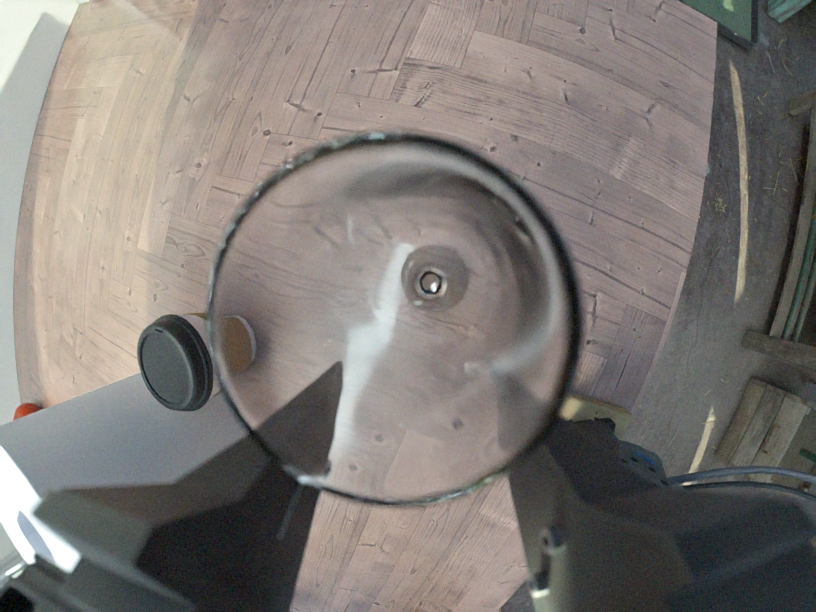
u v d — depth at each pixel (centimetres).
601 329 24.1
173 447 18.7
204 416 23.2
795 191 78.7
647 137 21.4
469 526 27.6
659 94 20.6
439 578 29.0
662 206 22.0
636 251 22.9
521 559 27.5
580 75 21.6
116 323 30.8
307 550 30.7
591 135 22.3
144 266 29.1
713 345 93.7
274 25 24.3
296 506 7.0
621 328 23.8
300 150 25.5
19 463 9.2
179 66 26.1
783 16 63.9
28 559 11.5
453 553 28.3
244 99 25.6
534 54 21.9
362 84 24.2
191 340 17.7
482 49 22.5
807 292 71.4
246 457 6.0
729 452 89.4
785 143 76.8
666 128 21.0
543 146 23.0
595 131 22.1
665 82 20.2
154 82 26.7
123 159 28.3
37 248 32.7
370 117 24.5
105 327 31.2
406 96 23.9
